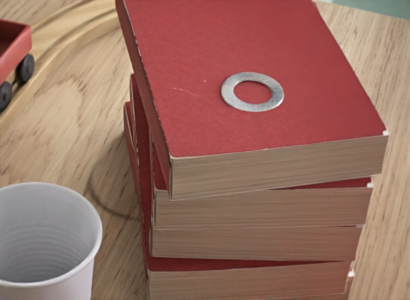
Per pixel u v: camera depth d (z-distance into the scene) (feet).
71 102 2.173
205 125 1.444
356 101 1.506
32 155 2.023
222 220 1.499
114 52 2.336
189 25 1.663
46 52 2.277
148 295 1.614
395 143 2.089
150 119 1.529
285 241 1.546
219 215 1.492
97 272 1.766
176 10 1.701
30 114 2.134
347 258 1.572
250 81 1.537
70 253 1.565
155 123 1.481
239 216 1.496
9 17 2.456
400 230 1.874
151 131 1.540
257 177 1.441
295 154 1.426
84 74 2.260
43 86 2.219
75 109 2.153
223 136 1.424
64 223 1.535
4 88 2.065
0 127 2.055
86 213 1.478
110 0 2.456
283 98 1.504
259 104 1.487
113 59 2.312
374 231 1.870
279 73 1.558
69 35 2.339
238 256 1.571
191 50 1.601
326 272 1.588
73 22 2.368
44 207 1.527
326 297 1.689
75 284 1.406
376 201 1.939
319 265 1.576
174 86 1.519
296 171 1.450
